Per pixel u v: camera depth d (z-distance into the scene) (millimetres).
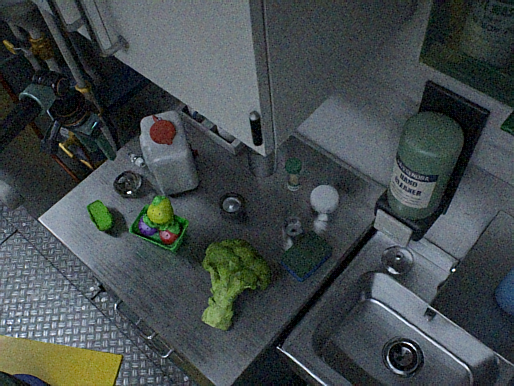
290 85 594
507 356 799
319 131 1160
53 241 2264
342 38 628
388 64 873
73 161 1754
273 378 1326
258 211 1226
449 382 1166
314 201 1161
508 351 803
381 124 995
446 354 1196
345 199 1225
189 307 1120
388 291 1215
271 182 1264
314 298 1189
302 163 1285
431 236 1139
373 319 1250
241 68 541
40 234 2287
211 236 1202
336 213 1194
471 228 1022
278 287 1128
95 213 1232
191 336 1088
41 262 2217
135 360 1978
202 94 646
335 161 1174
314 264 1114
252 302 1115
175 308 1121
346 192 1235
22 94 889
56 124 982
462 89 802
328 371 1078
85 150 1392
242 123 626
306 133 1203
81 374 1151
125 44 693
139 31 645
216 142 1334
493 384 1043
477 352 1122
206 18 521
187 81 650
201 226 1217
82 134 1036
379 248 1208
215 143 1336
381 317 1251
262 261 1045
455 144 799
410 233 954
